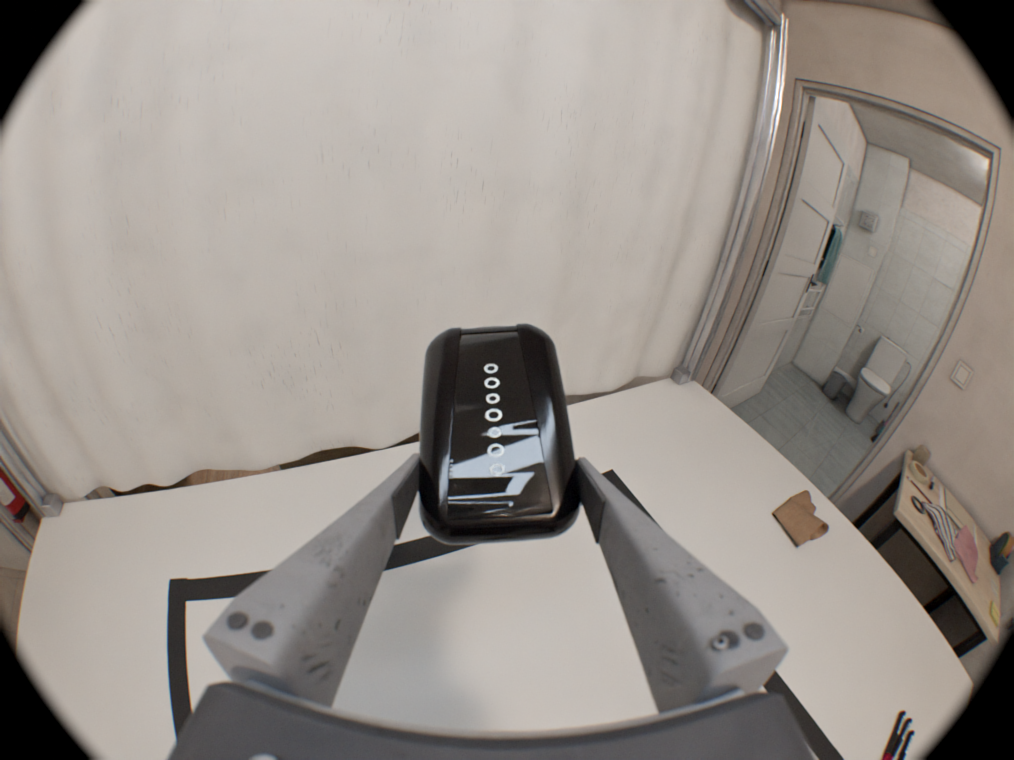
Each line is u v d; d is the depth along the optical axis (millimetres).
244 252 325
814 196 1237
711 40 374
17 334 147
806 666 266
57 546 201
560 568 439
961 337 504
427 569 418
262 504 446
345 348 467
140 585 257
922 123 397
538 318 580
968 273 430
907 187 1437
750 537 481
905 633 229
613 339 723
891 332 2008
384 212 381
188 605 274
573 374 747
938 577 494
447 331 172
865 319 2269
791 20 642
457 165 394
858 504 972
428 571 416
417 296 484
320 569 62
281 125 269
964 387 502
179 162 221
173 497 400
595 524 113
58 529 225
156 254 264
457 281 491
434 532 126
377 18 229
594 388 790
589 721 261
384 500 102
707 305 778
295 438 511
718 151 549
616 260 610
